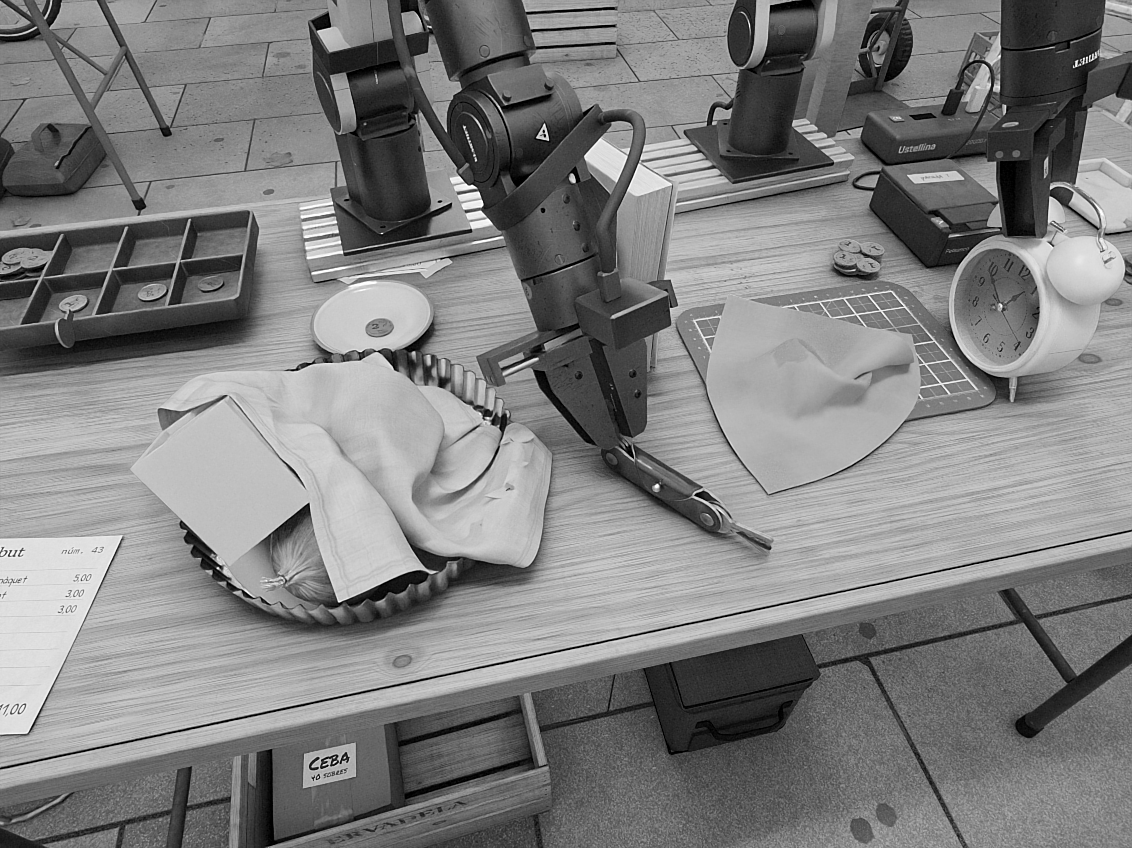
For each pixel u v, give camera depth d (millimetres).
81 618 463
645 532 506
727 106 864
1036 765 1088
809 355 561
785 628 469
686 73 2893
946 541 499
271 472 402
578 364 482
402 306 673
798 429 565
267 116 2649
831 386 554
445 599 471
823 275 713
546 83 428
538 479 513
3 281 652
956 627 1242
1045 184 499
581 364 482
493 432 540
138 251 689
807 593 472
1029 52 468
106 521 515
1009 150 467
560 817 1044
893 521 511
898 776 1078
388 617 462
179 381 615
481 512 483
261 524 404
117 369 626
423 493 500
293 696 428
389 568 413
